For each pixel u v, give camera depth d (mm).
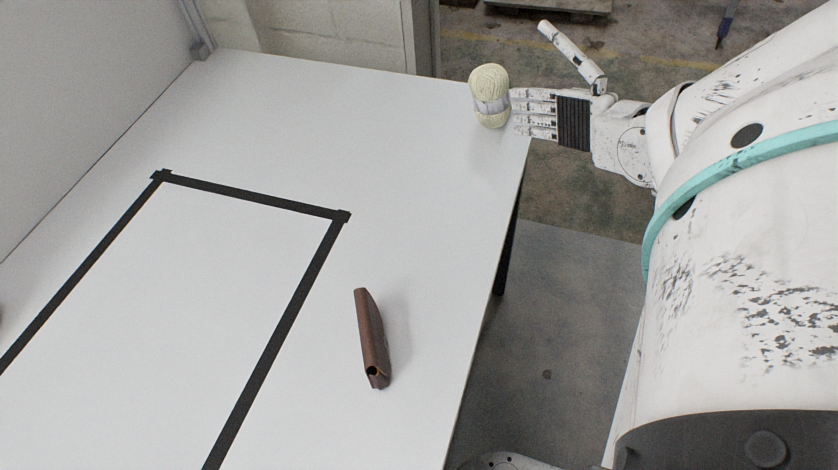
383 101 971
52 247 807
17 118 771
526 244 1637
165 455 601
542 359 1401
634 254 1586
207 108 995
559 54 2238
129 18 923
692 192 128
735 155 118
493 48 2299
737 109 137
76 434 623
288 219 809
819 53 173
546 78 2143
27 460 608
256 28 1281
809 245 94
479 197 809
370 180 848
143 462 597
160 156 920
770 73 187
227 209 831
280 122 954
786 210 102
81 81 859
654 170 222
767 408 83
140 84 978
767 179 110
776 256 98
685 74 2096
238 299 725
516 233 1666
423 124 924
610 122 566
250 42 1327
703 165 131
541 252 1614
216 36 1350
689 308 110
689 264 117
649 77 2101
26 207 815
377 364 578
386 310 698
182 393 646
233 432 611
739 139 125
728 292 102
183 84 1049
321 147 905
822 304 87
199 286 743
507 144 877
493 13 2475
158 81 1020
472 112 934
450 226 778
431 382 632
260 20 1256
